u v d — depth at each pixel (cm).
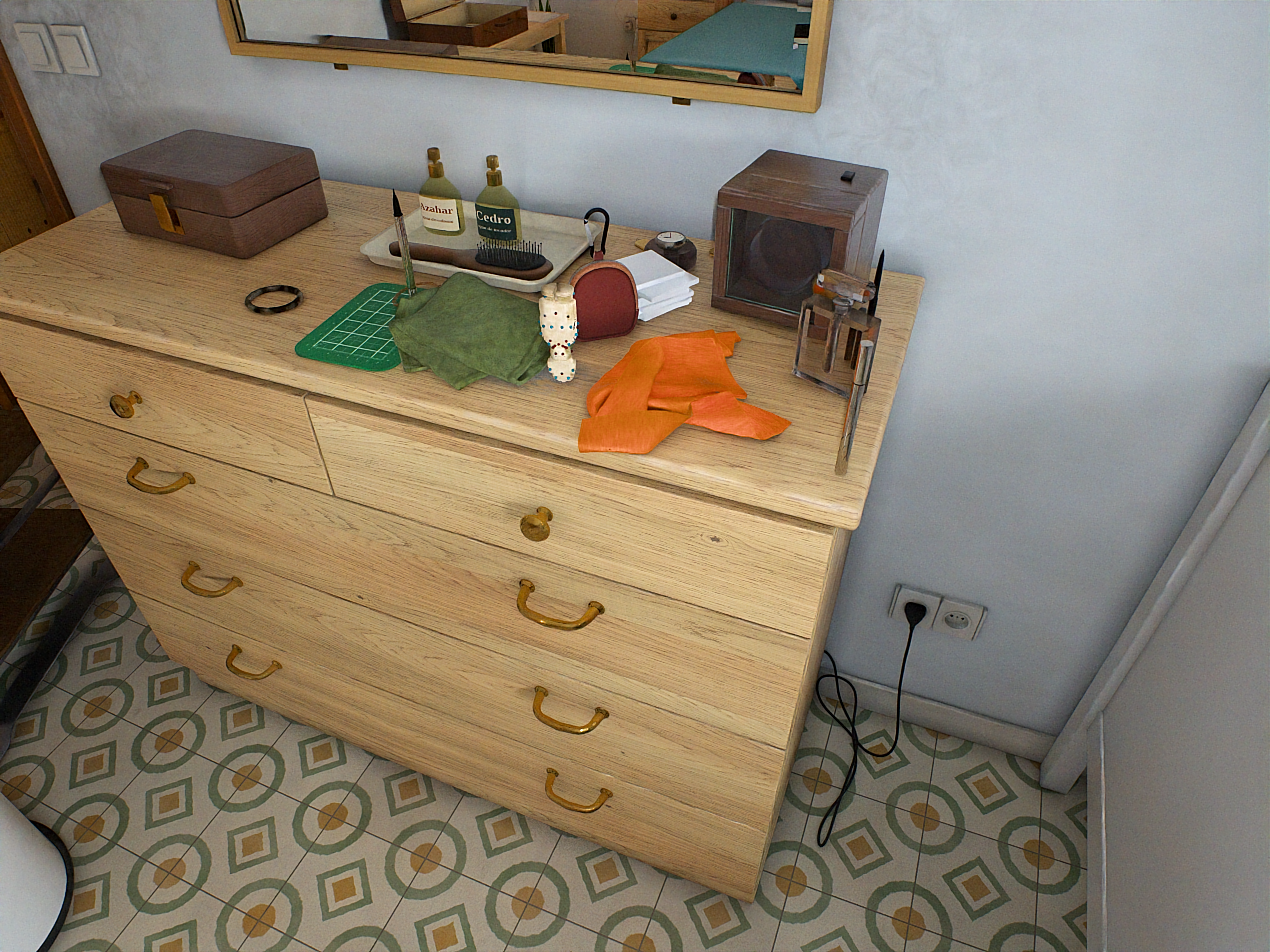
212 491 111.1
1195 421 103.6
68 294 101.3
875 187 88.0
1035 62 86.5
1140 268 95.1
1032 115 89.8
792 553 76.9
